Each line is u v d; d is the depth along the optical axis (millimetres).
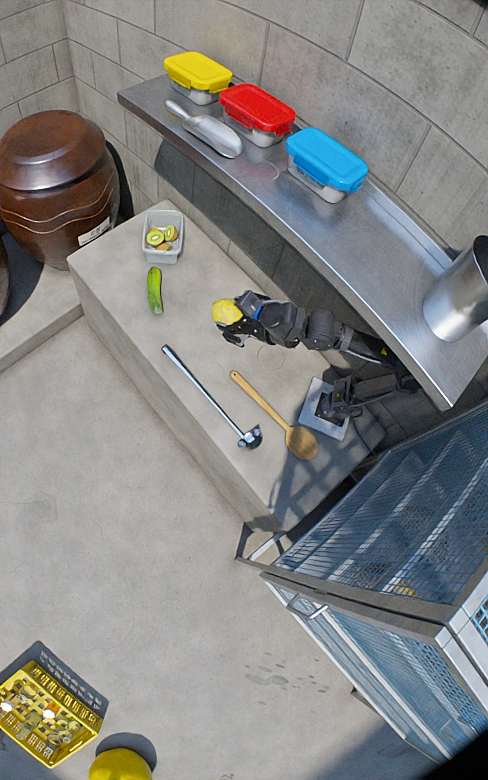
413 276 713
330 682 1363
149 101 899
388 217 765
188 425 1424
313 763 1197
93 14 1106
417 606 369
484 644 277
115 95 1388
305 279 1198
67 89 1568
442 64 450
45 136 1339
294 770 1190
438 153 582
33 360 1917
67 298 1893
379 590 499
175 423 1600
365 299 693
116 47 1160
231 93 799
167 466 1740
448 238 679
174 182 1481
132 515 1669
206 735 1297
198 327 1387
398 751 1161
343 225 753
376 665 624
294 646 1442
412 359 656
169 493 1700
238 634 1476
